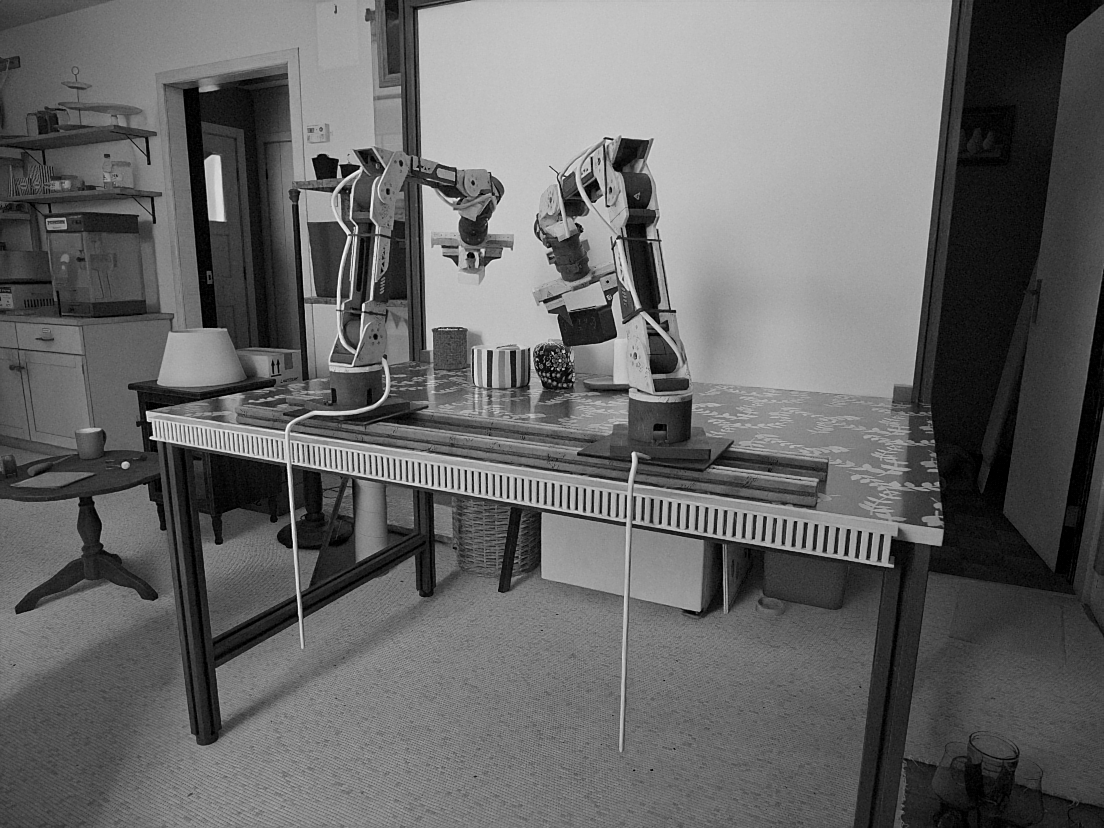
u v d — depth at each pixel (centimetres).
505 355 175.3
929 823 141.5
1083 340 246.9
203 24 360.1
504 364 175.6
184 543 152.3
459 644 208.8
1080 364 248.1
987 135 351.7
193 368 273.4
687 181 180.9
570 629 218.0
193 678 159.1
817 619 225.0
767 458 106.2
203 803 145.3
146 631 213.3
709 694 185.2
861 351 170.2
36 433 395.9
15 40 428.8
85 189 424.1
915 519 87.8
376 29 313.1
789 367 178.2
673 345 103.4
